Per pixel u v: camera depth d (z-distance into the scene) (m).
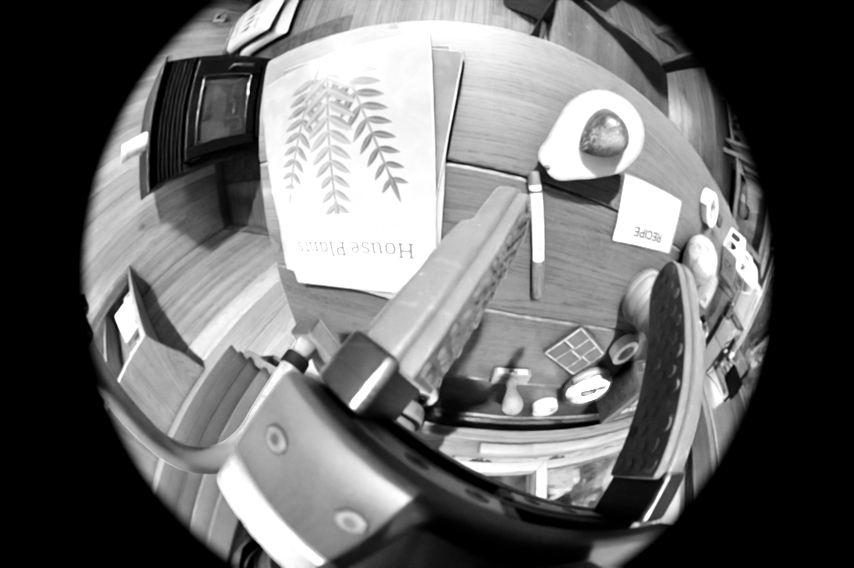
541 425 0.395
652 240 0.156
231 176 0.983
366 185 0.187
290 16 0.307
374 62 0.121
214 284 0.667
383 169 0.176
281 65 0.124
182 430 0.128
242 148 0.643
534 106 0.133
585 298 0.220
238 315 0.571
